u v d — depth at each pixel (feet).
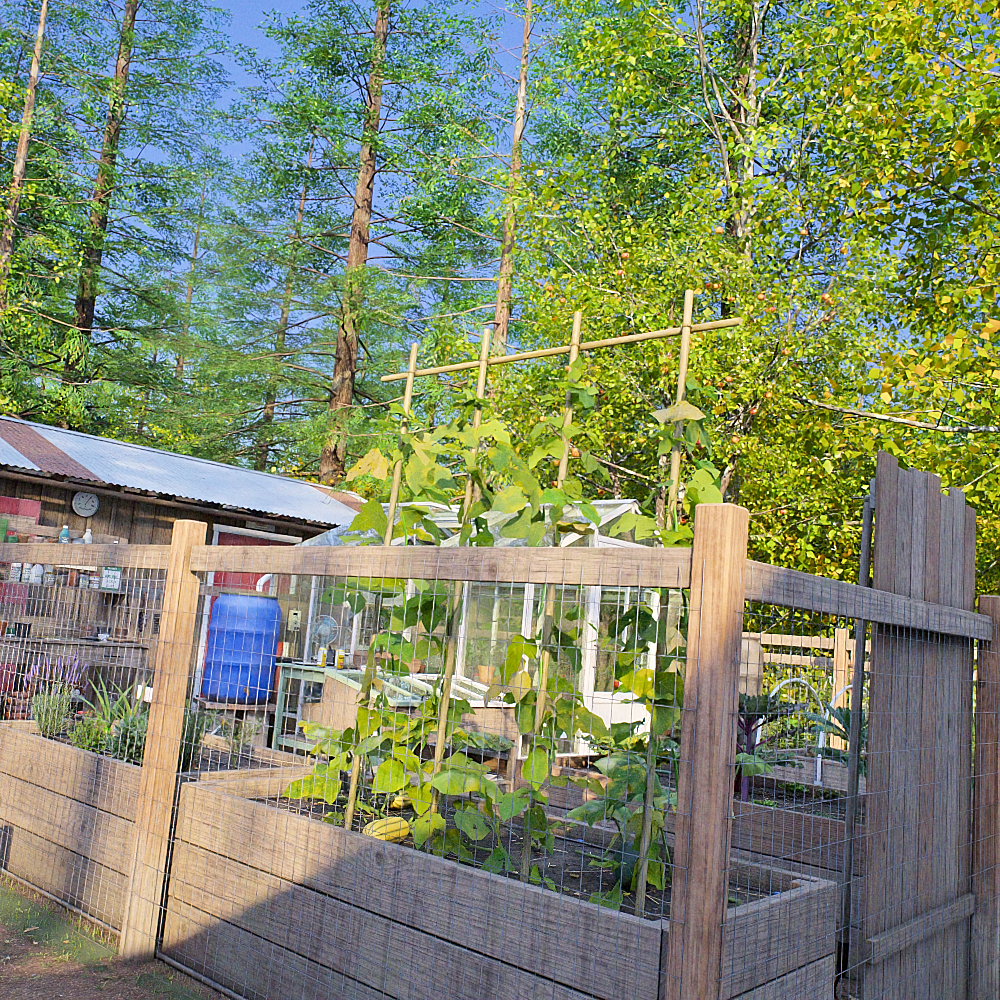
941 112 32.493
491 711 20.522
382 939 8.570
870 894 8.899
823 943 8.538
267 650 26.391
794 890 8.336
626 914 7.132
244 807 9.398
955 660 10.937
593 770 16.707
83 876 12.058
